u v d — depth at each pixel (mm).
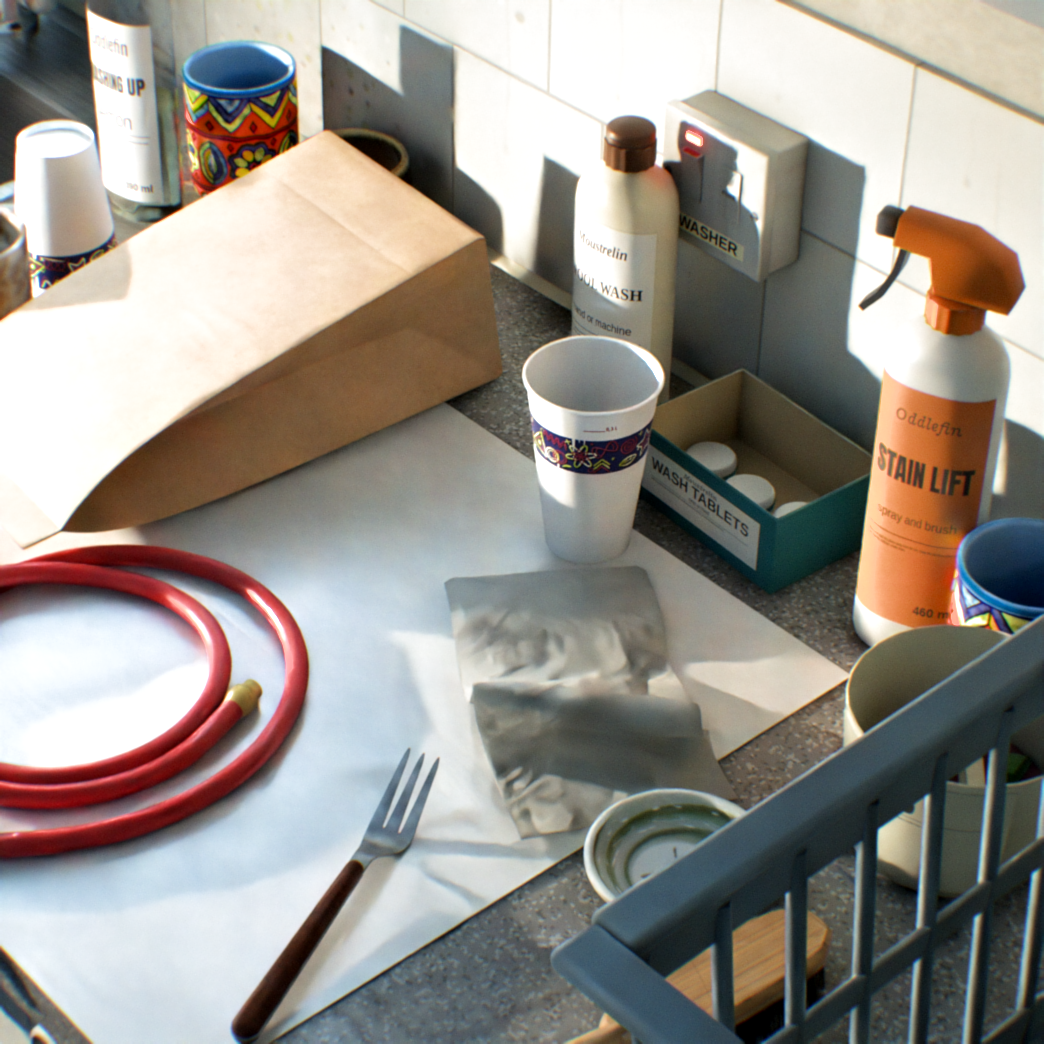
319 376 1516
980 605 1278
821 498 1409
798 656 1379
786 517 1395
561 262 1664
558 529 1431
